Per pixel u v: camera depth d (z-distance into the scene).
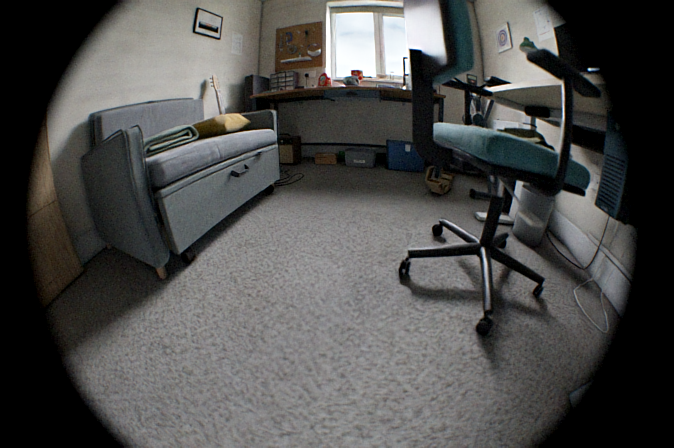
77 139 0.486
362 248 0.876
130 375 0.274
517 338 0.397
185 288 0.628
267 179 1.314
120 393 0.209
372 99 1.913
